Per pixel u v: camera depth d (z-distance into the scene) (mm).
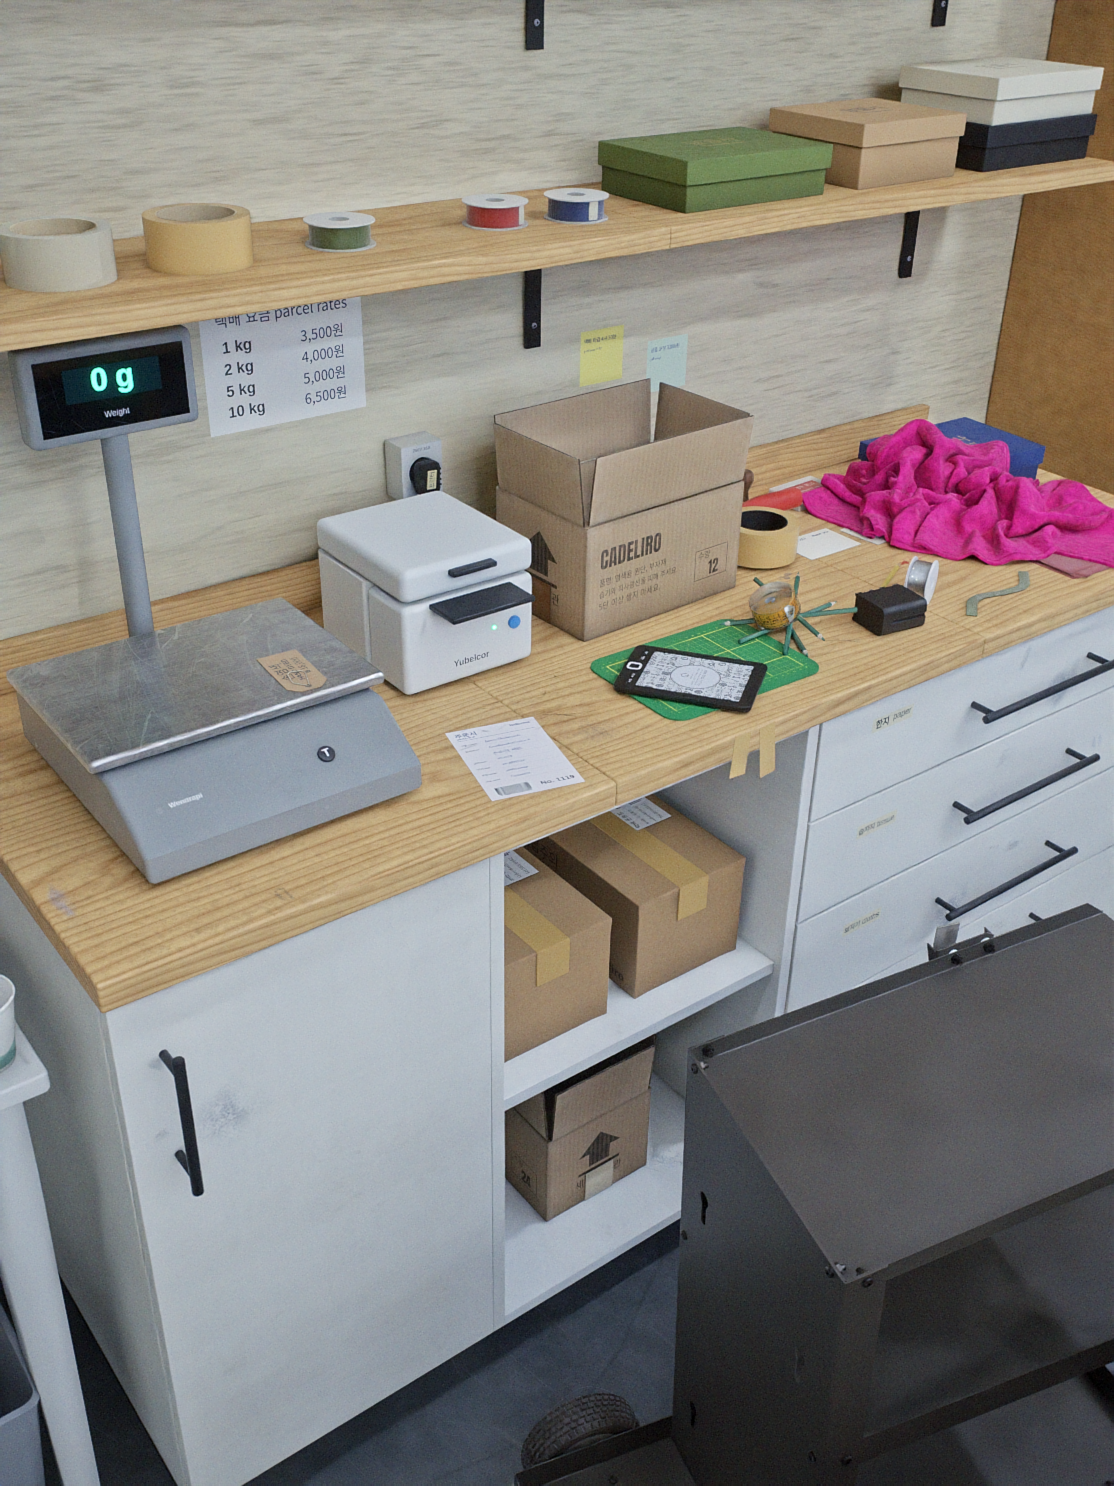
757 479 2318
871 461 2314
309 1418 1737
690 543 1898
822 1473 1357
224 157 1618
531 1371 1957
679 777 1625
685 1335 1650
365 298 1794
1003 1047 1448
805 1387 1346
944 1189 1315
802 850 1868
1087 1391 1831
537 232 1648
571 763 1596
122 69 1516
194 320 1388
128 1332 1676
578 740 1638
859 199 1851
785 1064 1458
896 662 1815
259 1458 1711
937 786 1995
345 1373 1742
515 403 1998
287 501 1848
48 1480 1813
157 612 1777
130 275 1442
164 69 1541
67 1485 1673
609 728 1662
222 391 1727
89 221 1426
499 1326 1906
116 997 1283
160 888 1388
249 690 1504
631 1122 2057
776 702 1722
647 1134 2095
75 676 1522
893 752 1894
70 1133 1599
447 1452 1855
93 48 1490
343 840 1462
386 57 1682
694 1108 1473
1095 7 2254
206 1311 1549
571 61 1829
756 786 1880
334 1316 1684
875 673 1789
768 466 2321
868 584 2013
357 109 1687
